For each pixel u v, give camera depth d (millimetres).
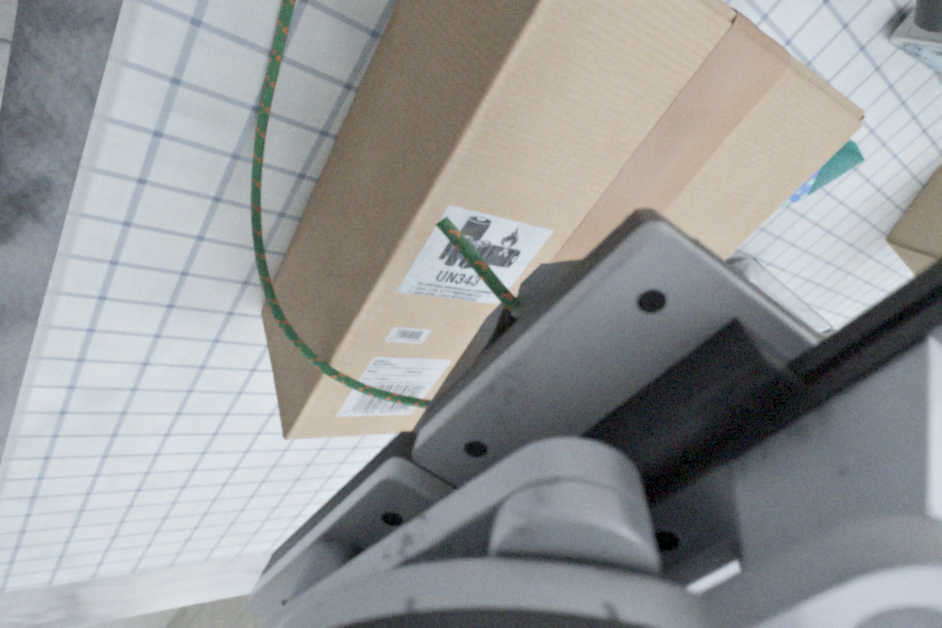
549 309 61
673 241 51
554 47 129
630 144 162
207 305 250
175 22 165
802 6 247
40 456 285
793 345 55
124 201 200
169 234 217
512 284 192
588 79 139
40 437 274
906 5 270
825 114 184
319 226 210
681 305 54
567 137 151
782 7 243
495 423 64
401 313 181
